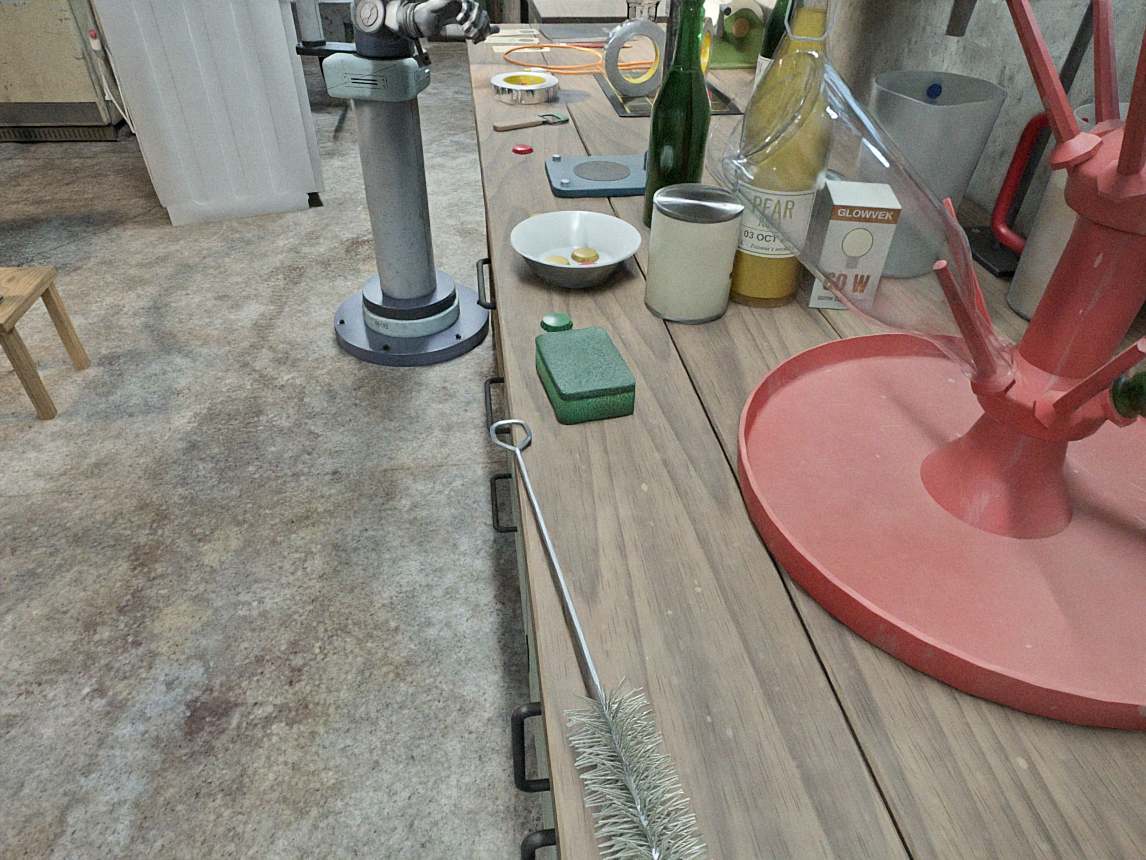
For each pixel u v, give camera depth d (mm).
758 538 511
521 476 556
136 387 2084
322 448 1893
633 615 458
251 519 1693
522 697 1355
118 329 2322
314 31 1863
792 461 562
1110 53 422
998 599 462
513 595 1537
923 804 372
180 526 1672
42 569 1569
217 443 1901
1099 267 415
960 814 369
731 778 380
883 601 460
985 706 415
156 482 1783
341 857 1140
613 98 1363
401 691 1360
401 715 1323
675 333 723
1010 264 836
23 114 3526
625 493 544
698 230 676
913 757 391
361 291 2450
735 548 504
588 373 609
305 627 1466
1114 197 375
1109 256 410
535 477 556
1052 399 446
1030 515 500
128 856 1137
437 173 3453
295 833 1166
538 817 1191
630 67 1546
